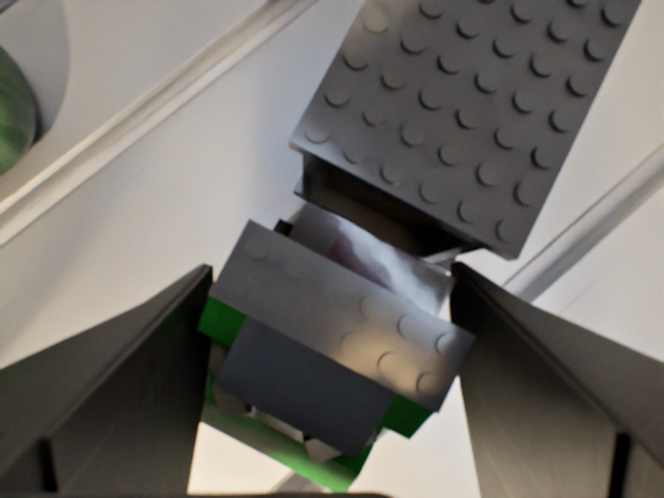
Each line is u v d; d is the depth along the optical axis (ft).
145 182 0.579
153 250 0.573
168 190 0.580
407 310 0.339
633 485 0.193
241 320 0.347
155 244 0.574
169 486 0.318
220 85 0.593
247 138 0.589
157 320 0.305
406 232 0.494
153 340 0.293
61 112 0.581
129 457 0.263
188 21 0.598
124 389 0.257
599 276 0.596
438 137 0.341
